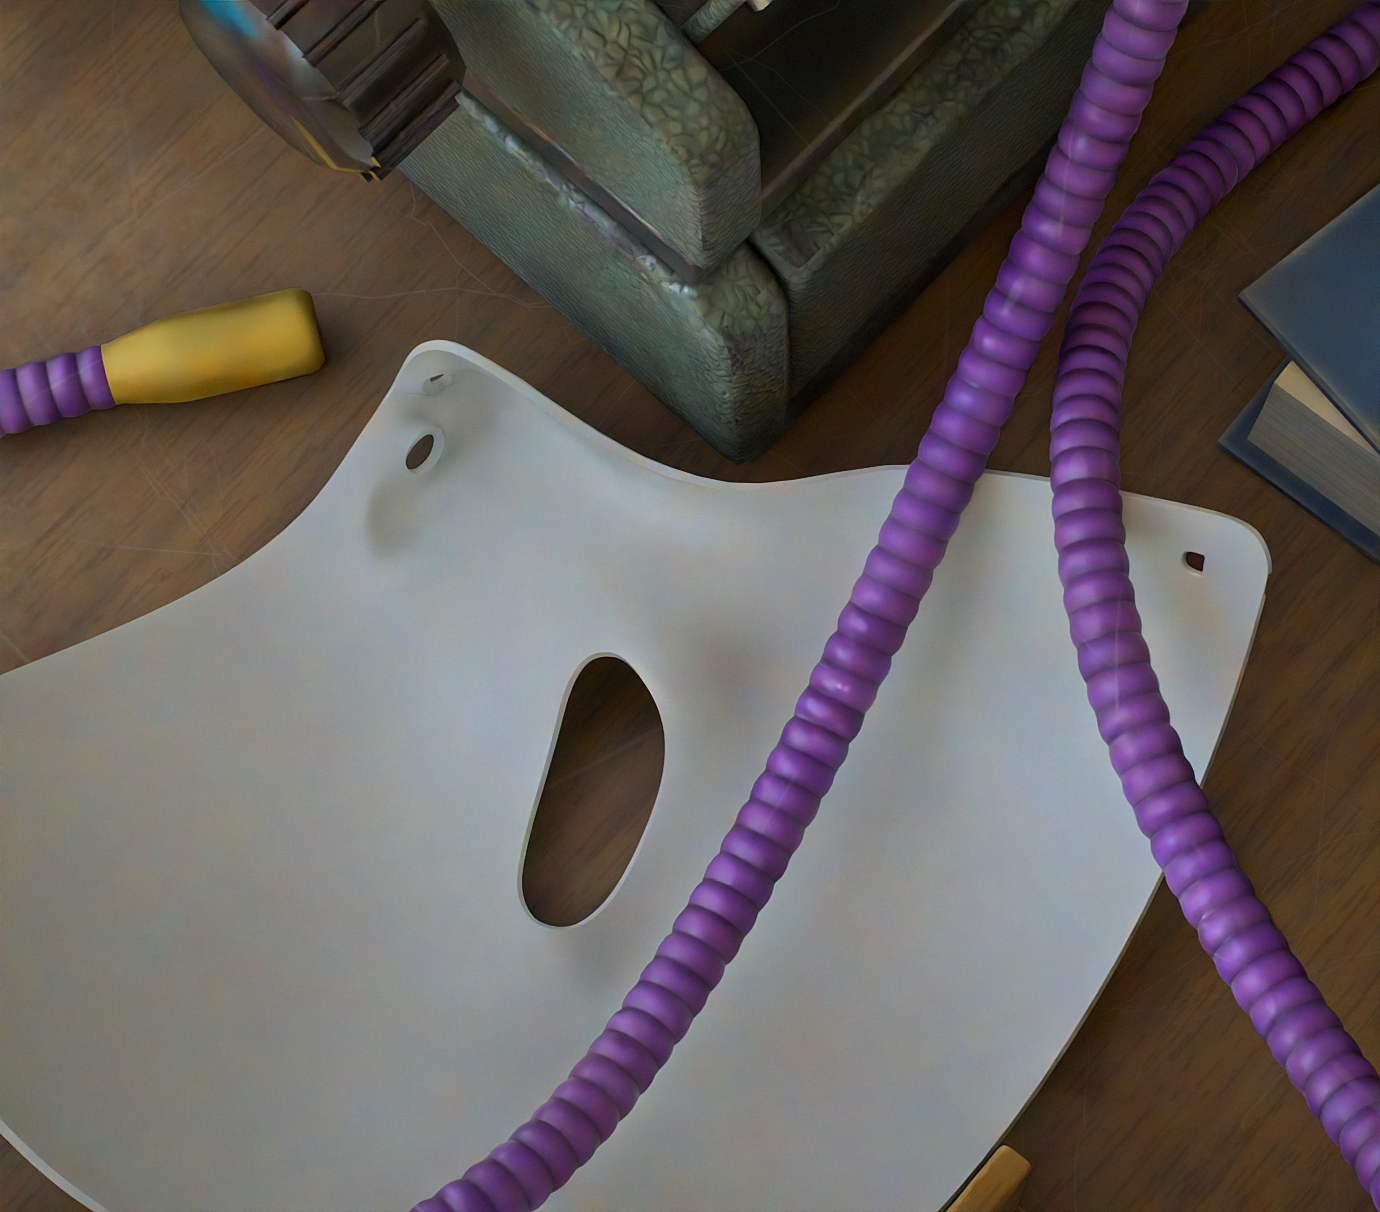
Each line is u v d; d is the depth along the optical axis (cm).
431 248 55.1
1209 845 46.6
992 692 51.0
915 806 51.4
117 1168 47.5
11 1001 48.7
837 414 54.2
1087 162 47.9
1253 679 52.9
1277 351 54.4
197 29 45.2
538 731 51.5
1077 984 49.8
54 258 55.1
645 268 48.1
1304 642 53.0
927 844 51.3
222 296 54.8
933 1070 49.8
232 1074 49.6
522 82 46.3
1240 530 48.4
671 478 51.1
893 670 51.5
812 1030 50.4
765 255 48.3
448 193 52.7
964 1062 49.8
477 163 50.2
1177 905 51.8
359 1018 50.6
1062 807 50.5
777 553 51.4
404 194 55.3
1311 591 53.3
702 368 49.6
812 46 47.9
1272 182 55.3
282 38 43.5
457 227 55.2
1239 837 52.1
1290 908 51.8
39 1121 47.3
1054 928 50.3
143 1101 48.7
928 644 51.3
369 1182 48.4
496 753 51.8
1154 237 51.7
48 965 49.5
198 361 53.1
